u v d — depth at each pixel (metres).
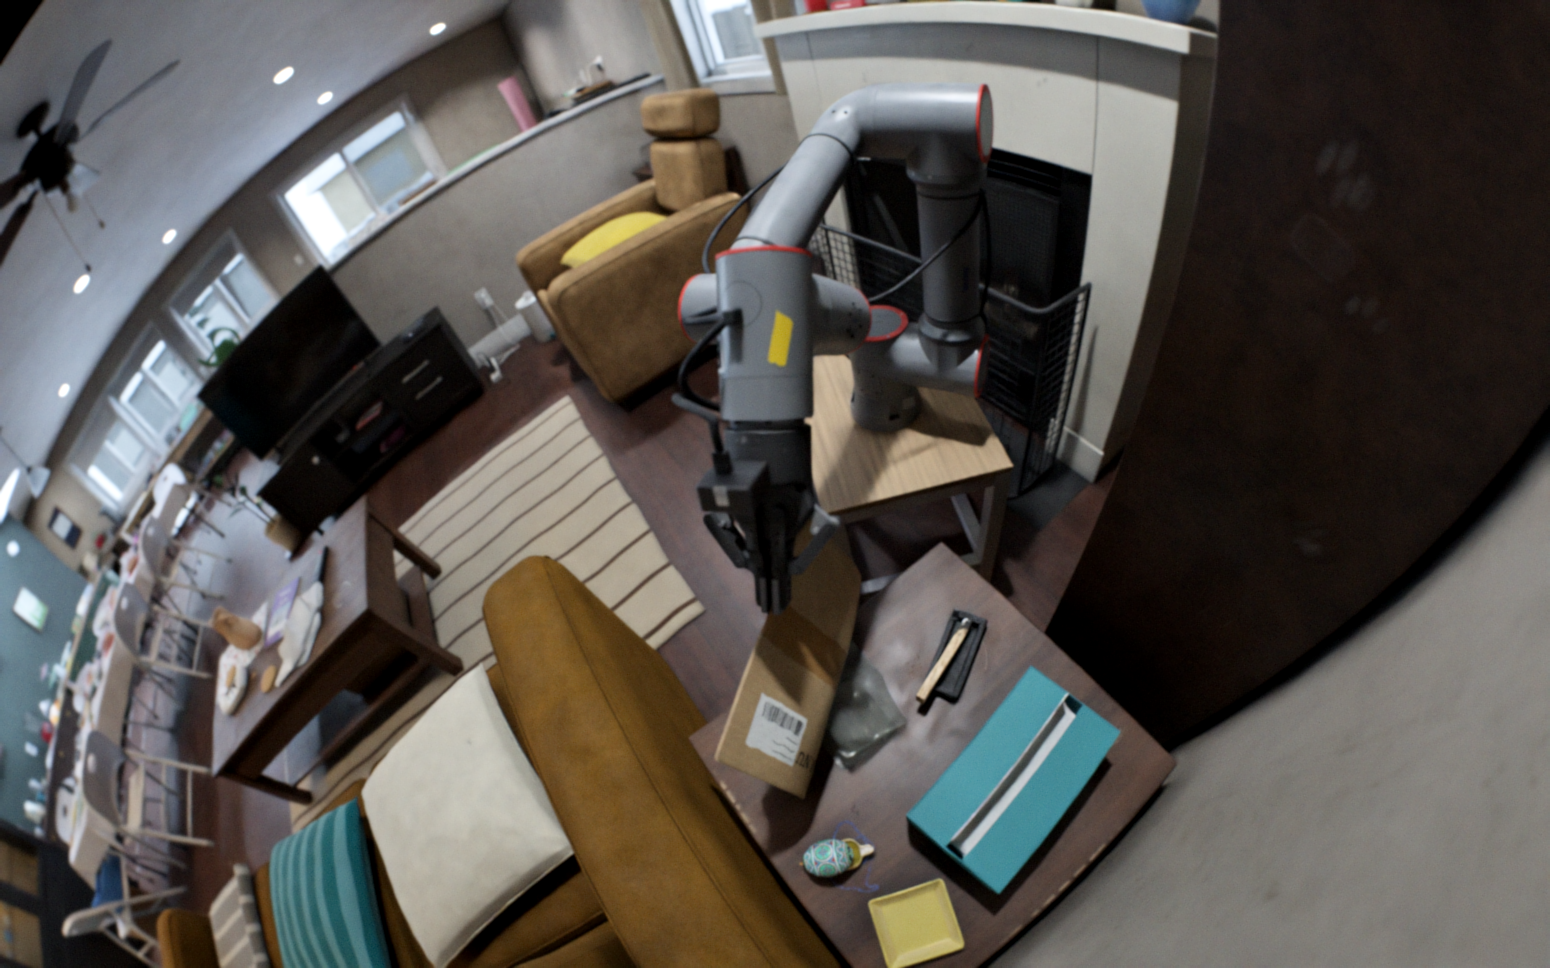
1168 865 0.339
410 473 2.236
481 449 2.155
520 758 0.758
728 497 0.369
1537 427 0.091
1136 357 1.059
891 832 0.552
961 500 1.308
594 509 1.750
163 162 0.801
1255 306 0.256
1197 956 0.188
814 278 0.415
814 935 0.585
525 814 0.670
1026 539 1.361
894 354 0.877
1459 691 0.116
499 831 0.643
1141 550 0.522
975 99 0.472
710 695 1.309
